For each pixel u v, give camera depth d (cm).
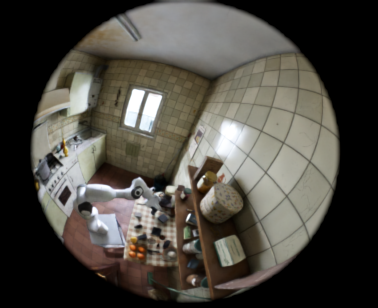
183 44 55.9
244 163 45.2
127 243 47.9
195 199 43.5
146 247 52.2
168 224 86.6
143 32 31.6
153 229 74.4
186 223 55.8
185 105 164.8
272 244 11.1
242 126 53.5
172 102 160.1
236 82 67.1
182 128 185.0
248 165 42.1
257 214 26.4
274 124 30.6
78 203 23.5
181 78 139.9
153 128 182.9
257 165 36.6
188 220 54.2
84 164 110.0
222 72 95.5
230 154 58.7
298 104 16.0
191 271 21.9
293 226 8.4
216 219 31.8
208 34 31.8
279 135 27.5
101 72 100.5
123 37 31.4
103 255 34.5
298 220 7.9
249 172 40.1
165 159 214.1
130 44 52.0
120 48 56.4
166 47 66.1
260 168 34.5
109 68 102.1
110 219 67.9
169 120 175.6
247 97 51.7
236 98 64.7
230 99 73.6
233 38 26.5
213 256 18.3
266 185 28.6
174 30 32.5
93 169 143.5
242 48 33.6
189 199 77.8
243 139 50.4
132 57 96.9
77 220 52.1
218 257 17.6
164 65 123.8
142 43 54.4
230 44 35.6
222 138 73.1
